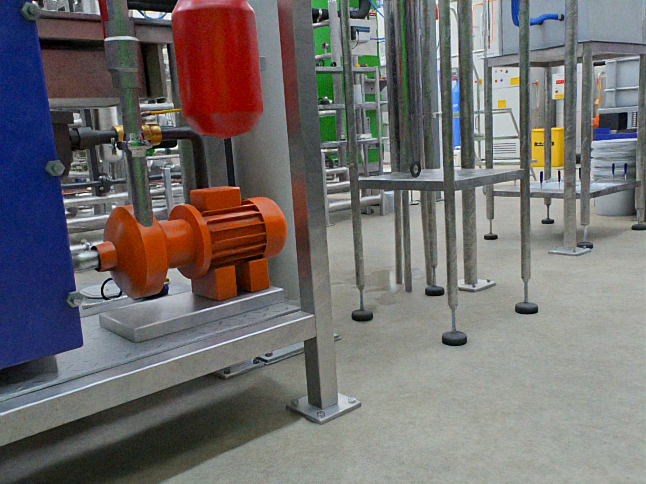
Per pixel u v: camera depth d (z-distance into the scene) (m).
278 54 1.659
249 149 1.663
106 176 3.075
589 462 1.096
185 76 1.233
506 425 1.244
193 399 1.471
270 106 1.651
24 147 0.988
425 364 1.585
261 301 1.357
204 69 1.210
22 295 1.006
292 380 1.541
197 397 1.480
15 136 0.978
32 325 1.020
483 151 8.476
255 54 1.261
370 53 4.474
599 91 7.427
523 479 1.057
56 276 1.037
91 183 3.055
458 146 8.636
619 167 3.580
